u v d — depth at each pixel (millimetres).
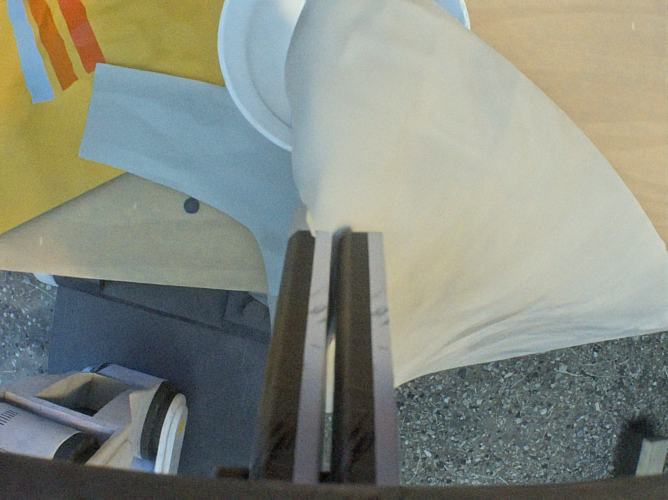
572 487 52
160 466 825
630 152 243
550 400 1153
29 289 1140
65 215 250
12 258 253
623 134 242
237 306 917
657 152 243
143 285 937
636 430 1108
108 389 781
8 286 1140
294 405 73
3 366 1164
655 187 245
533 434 1163
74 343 975
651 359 1140
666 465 1172
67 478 51
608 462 1171
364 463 66
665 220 246
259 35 182
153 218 250
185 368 977
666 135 241
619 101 240
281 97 194
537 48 238
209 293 937
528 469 1173
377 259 101
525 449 1167
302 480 64
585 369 1144
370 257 101
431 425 1162
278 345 82
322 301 91
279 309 90
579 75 239
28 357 1160
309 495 51
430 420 1161
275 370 78
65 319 970
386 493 52
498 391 1152
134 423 752
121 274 253
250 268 252
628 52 237
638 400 1152
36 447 486
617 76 239
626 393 1150
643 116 241
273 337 85
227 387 980
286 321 86
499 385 1150
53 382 654
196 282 253
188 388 981
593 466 1172
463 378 1145
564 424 1160
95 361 979
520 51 238
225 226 250
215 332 967
